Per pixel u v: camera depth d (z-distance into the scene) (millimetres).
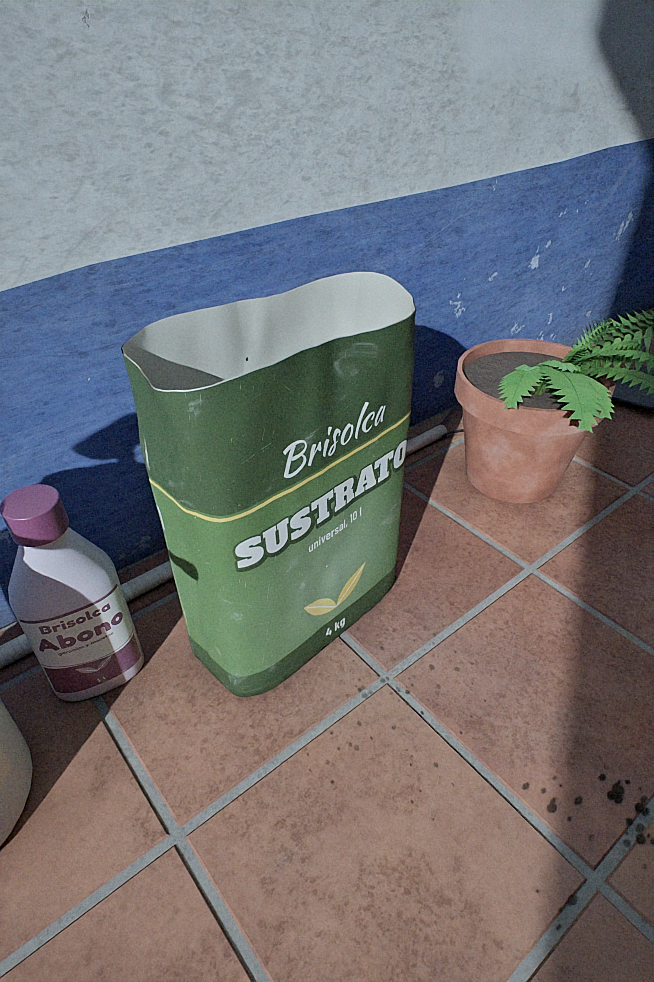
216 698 620
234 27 540
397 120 699
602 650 663
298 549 534
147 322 624
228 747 579
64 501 664
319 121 637
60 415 613
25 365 567
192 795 544
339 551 589
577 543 792
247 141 598
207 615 552
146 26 498
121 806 538
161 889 487
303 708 611
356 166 694
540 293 1064
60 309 563
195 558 508
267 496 475
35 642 553
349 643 675
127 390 647
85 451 650
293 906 478
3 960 454
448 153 772
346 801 540
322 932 464
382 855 506
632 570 755
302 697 620
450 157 778
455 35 692
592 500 859
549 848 509
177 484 458
